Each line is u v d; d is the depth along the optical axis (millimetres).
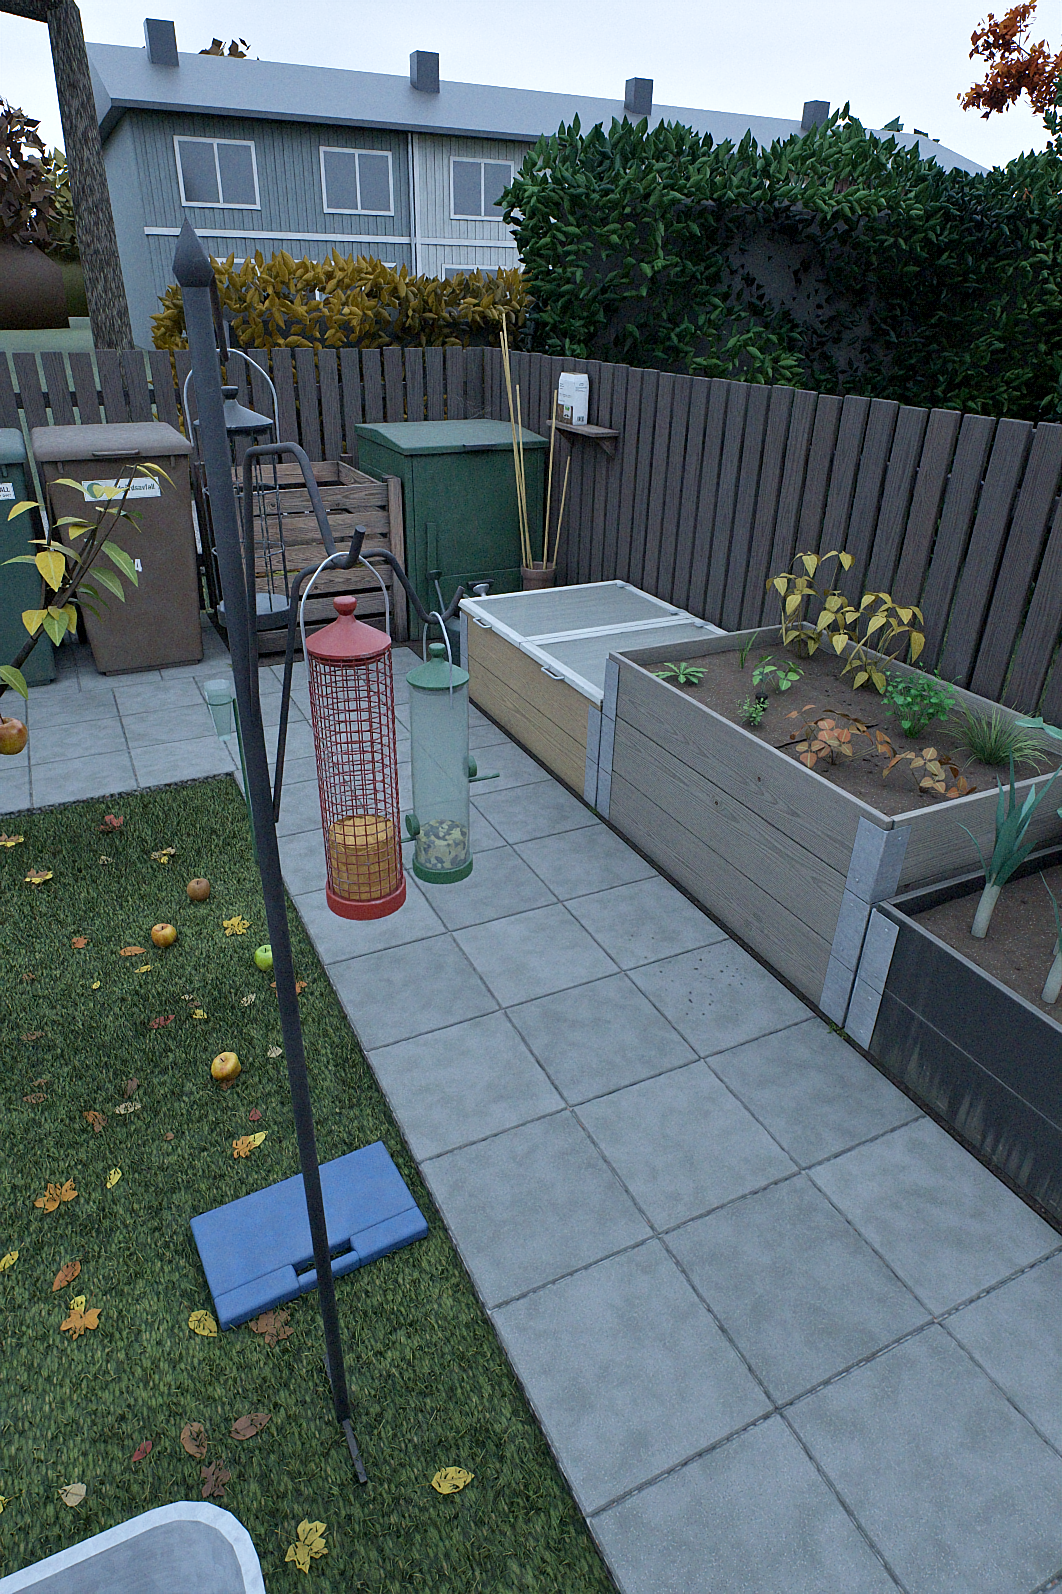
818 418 3085
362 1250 1756
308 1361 1598
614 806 3154
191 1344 1629
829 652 3196
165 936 2575
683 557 3906
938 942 1991
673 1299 1686
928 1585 1313
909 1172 1940
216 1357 1610
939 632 2818
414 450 4363
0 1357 1602
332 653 712
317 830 3124
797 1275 1731
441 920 2696
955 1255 1772
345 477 4963
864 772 2387
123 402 4557
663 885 2866
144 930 2673
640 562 4204
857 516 3017
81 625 4597
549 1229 1809
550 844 3069
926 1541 1360
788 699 2801
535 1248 1773
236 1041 2287
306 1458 1462
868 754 2484
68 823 3159
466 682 998
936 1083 2068
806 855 2314
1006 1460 1457
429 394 5181
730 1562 1334
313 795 3337
